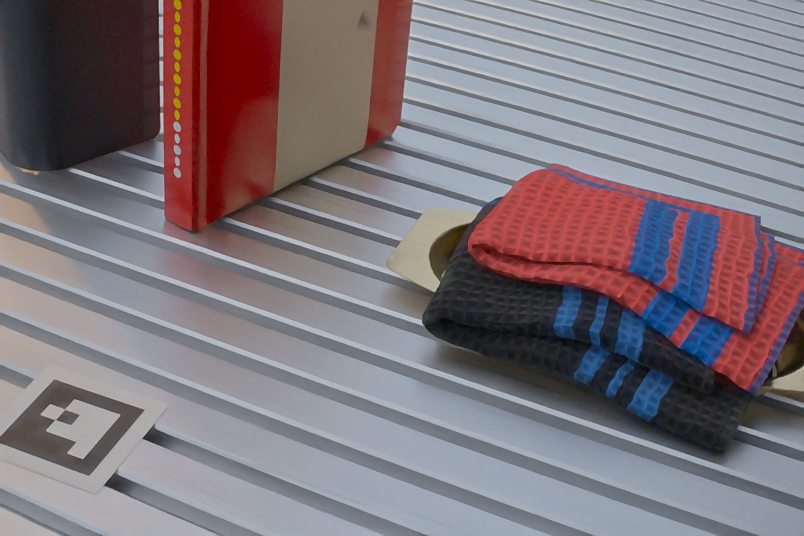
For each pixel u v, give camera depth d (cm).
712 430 51.7
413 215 66.9
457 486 49.5
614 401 53.5
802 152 76.5
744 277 56.5
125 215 63.8
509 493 49.2
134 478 48.1
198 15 56.2
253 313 58.1
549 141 75.3
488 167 71.1
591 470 50.7
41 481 47.4
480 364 56.0
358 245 63.2
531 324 53.9
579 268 54.7
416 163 70.8
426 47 84.4
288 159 65.9
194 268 60.3
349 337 56.8
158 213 64.2
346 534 46.6
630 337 52.9
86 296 57.9
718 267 56.6
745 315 54.2
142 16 65.9
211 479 48.4
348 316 58.1
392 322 58.9
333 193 68.4
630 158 73.7
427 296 60.0
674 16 93.7
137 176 67.1
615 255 54.5
